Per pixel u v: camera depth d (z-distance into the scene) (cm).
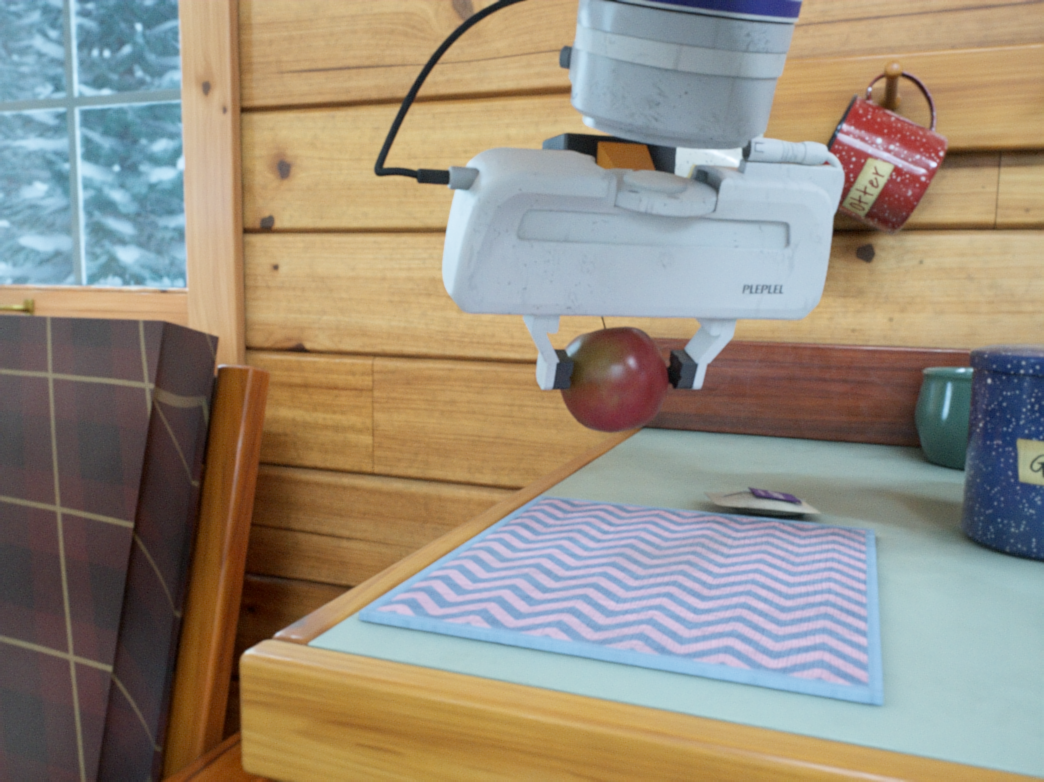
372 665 31.0
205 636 84.4
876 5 74.8
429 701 29.3
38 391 83.1
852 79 74.2
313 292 96.6
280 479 100.6
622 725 27.2
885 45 74.9
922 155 66.4
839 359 76.9
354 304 95.0
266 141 96.6
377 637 33.6
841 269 77.9
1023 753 25.9
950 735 26.9
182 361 82.6
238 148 97.0
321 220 95.3
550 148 50.5
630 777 27.1
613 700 29.0
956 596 39.1
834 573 40.7
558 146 49.0
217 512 85.9
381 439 95.6
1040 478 43.6
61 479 80.6
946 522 51.5
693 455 70.7
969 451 47.7
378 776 30.3
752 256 45.7
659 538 45.9
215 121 96.2
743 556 43.1
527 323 46.4
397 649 32.5
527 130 86.4
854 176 67.6
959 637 34.5
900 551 45.7
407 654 32.1
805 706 28.6
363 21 91.1
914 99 72.8
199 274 99.0
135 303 117.7
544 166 41.3
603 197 41.2
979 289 74.4
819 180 46.1
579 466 65.6
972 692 29.8
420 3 88.8
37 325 84.7
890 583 40.7
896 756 25.5
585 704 28.4
